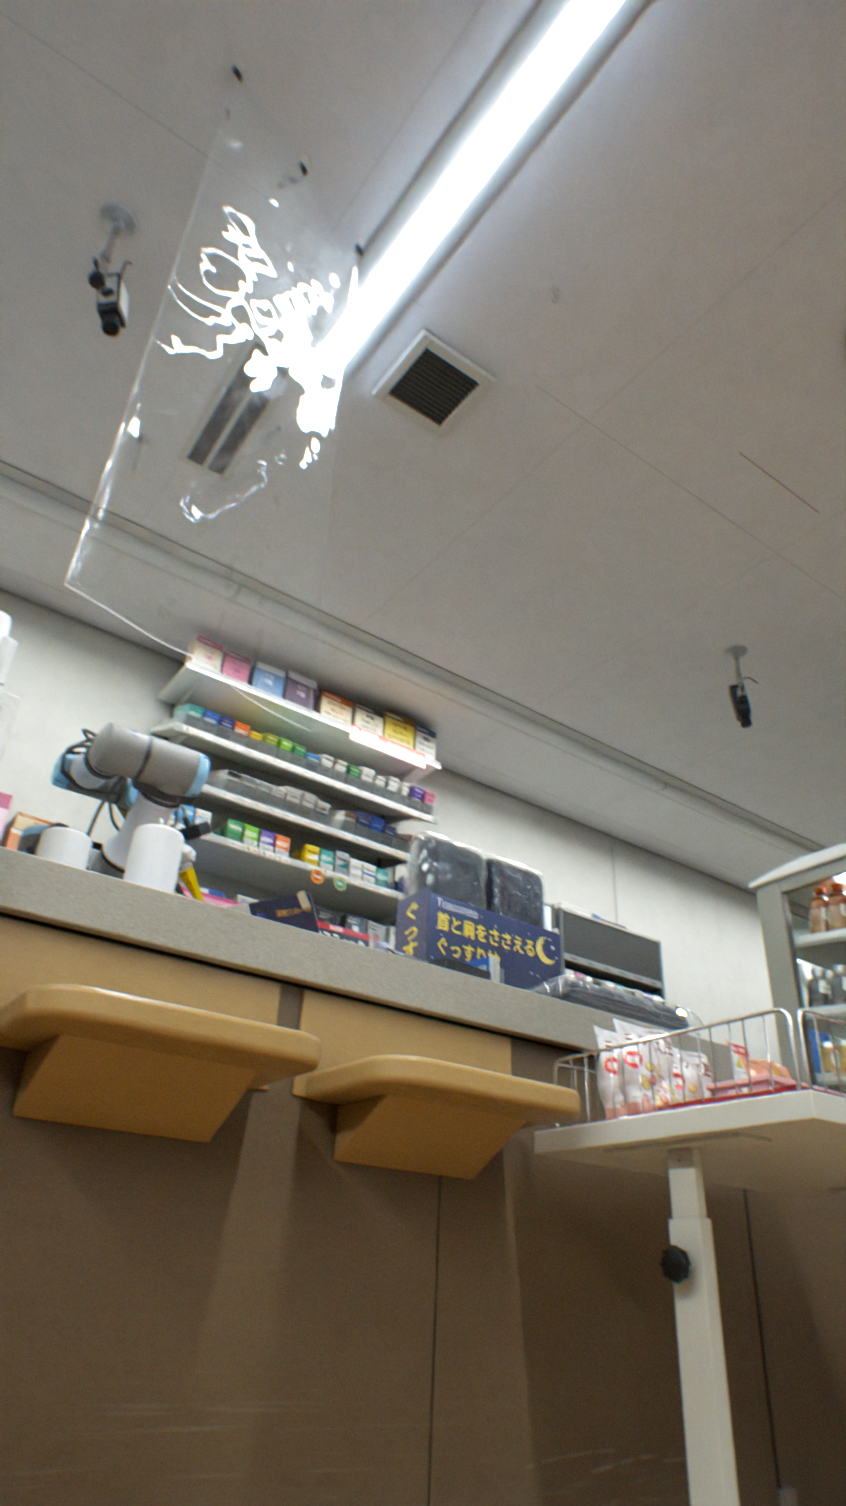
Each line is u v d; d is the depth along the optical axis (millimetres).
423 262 2398
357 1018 1297
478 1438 1171
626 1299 1388
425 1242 1232
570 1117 1230
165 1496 952
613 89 2056
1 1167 980
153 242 2401
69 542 3376
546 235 2341
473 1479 1147
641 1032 1392
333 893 3773
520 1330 1264
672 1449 1333
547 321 2543
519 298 2489
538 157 2184
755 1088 1319
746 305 2478
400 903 2088
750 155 2160
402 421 2851
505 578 3440
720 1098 1165
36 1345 937
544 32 1956
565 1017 1500
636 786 4740
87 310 2575
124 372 2743
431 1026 1365
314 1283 1125
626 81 2042
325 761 3796
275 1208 1133
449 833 4514
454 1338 1204
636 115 2099
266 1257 1104
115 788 1652
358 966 1305
